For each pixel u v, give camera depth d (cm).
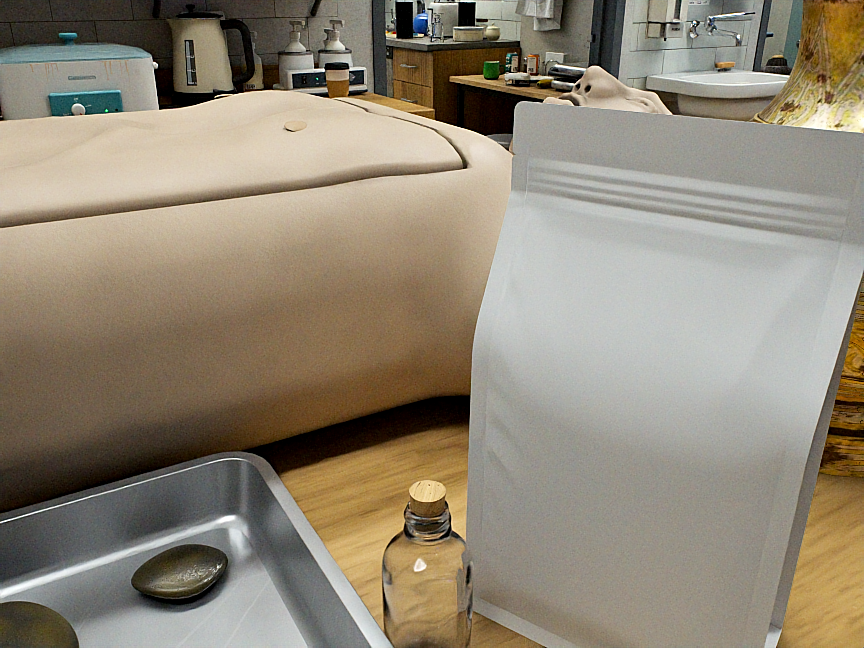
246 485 44.5
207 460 44.1
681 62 313.5
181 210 41.4
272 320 43.6
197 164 44.0
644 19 296.0
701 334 28.5
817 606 39.3
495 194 50.1
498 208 49.8
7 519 39.2
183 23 192.6
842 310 26.3
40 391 38.4
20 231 37.8
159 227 40.5
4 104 156.0
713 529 29.4
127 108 164.7
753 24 326.7
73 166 42.0
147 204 41.2
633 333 29.7
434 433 54.3
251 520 44.3
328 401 48.1
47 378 38.4
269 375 44.7
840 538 44.2
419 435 54.1
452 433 54.3
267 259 42.8
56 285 37.8
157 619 37.9
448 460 51.2
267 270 42.8
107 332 39.1
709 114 287.2
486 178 50.3
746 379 27.4
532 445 32.9
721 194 28.1
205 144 47.6
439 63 411.4
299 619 37.8
